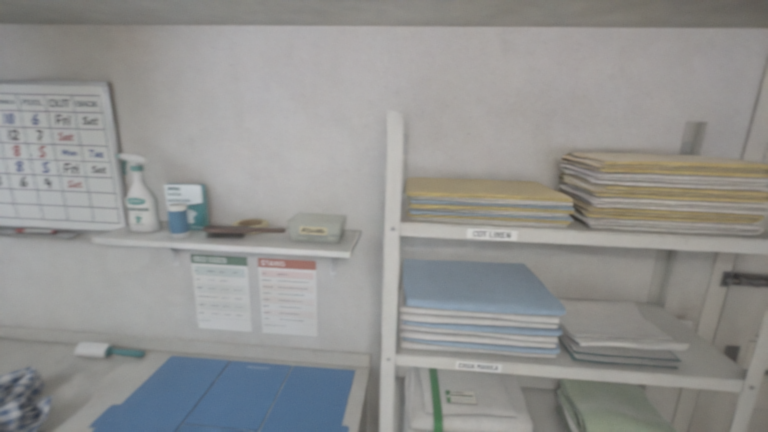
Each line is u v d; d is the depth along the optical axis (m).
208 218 1.243
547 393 1.330
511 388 1.168
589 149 1.143
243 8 0.962
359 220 1.265
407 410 1.114
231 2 0.914
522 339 0.914
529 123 1.140
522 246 1.237
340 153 1.215
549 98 1.118
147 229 1.183
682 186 0.797
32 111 1.258
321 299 1.352
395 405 1.256
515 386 1.177
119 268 1.395
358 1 0.881
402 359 0.938
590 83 1.098
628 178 0.804
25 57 1.229
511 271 1.120
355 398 1.227
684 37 1.048
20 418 1.049
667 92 1.086
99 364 1.361
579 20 0.993
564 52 1.084
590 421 1.037
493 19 1.005
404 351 0.946
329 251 1.064
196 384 1.265
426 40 1.109
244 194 1.279
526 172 1.177
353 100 1.170
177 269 1.374
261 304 1.376
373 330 1.364
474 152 1.176
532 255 1.242
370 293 1.329
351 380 1.304
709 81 1.069
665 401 1.331
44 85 1.232
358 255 1.297
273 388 1.256
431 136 1.176
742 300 1.216
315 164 1.231
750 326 1.235
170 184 1.190
